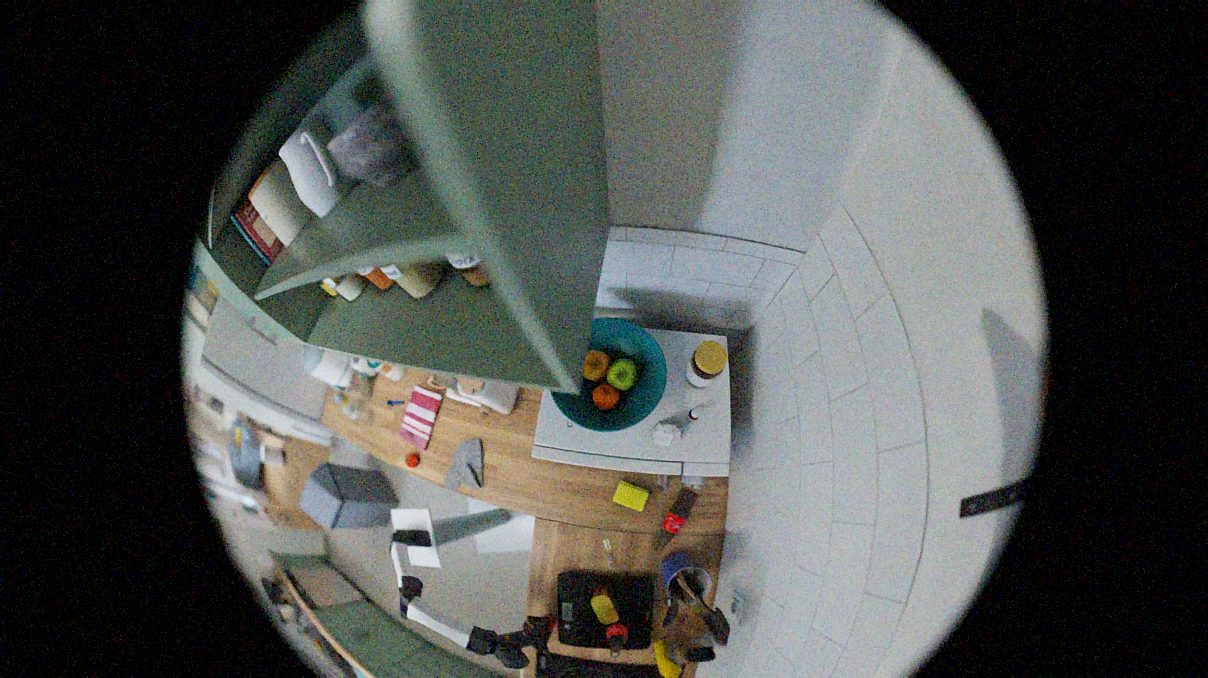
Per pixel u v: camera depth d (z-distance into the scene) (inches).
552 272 7.64
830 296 14.42
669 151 12.97
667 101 10.04
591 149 9.98
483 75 2.37
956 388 4.38
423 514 28.77
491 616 45.25
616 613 20.27
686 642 16.84
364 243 5.37
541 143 5.18
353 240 5.63
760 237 17.60
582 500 29.75
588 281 13.07
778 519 16.86
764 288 22.36
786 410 19.53
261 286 7.31
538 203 5.83
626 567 25.96
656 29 6.17
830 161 10.20
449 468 31.02
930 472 4.98
